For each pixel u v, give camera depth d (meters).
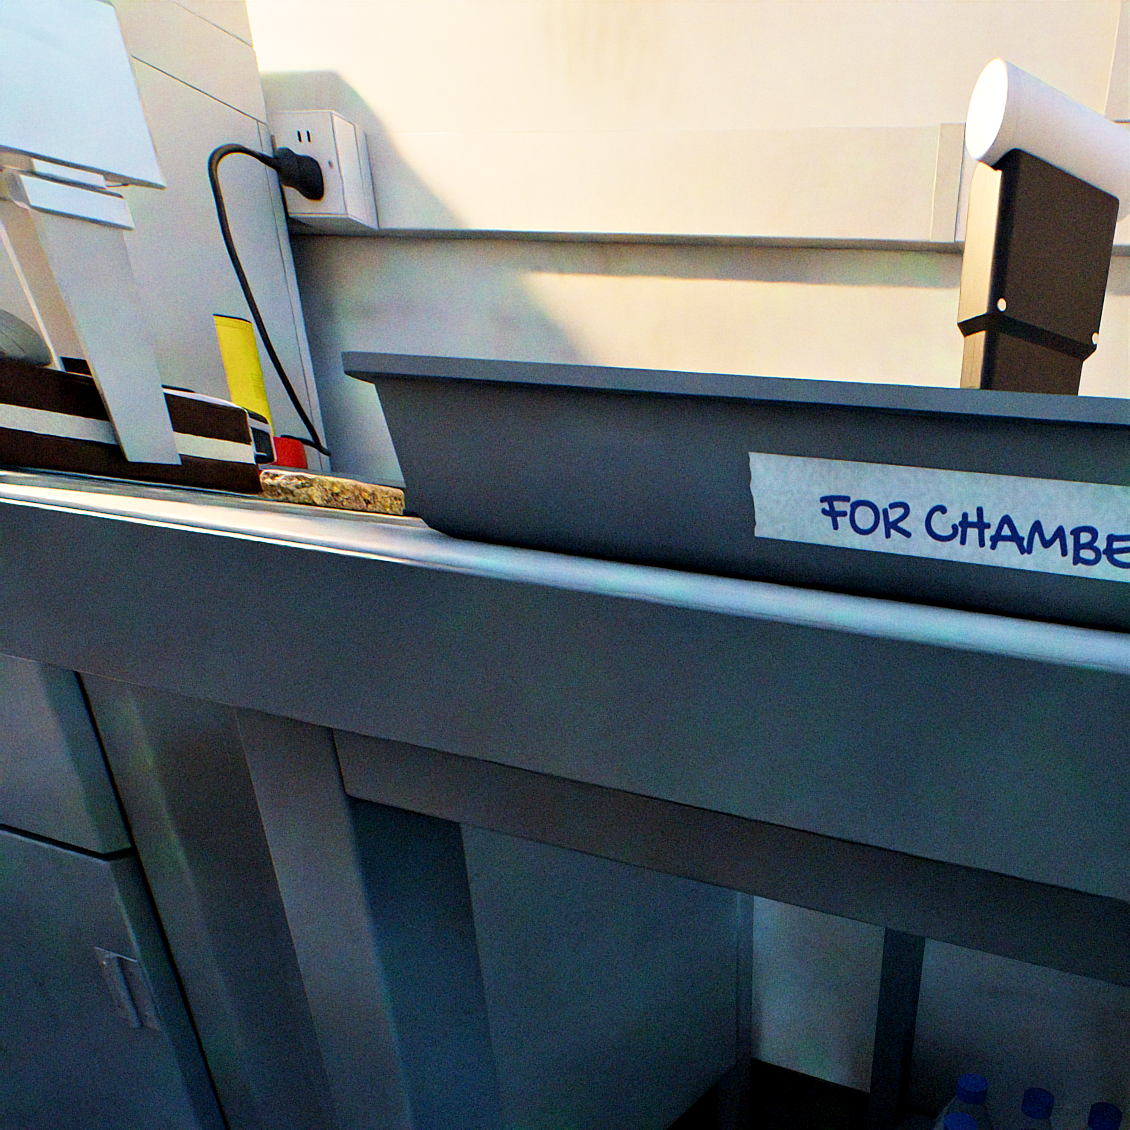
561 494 0.197
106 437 0.372
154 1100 0.479
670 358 0.835
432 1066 0.292
